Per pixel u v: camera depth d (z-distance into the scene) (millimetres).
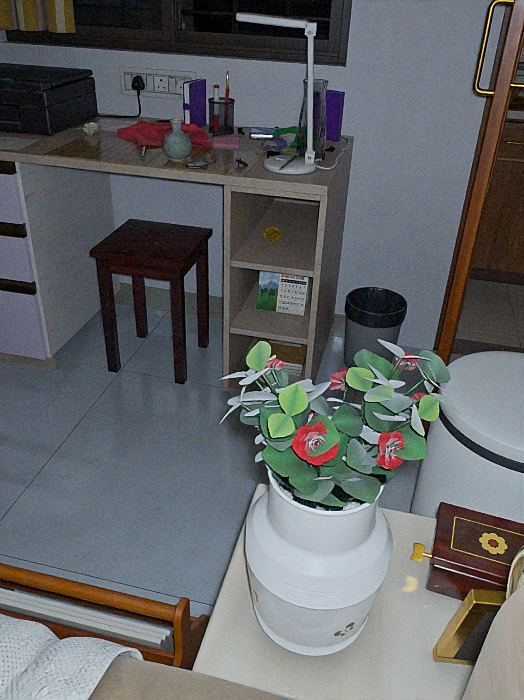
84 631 985
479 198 1463
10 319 1992
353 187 2091
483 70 1827
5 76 1832
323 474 577
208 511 1598
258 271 2086
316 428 525
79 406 1955
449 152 1964
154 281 2467
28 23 1887
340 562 592
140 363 2177
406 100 1917
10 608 1004
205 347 2276
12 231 1844
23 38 2150
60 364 2154
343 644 659
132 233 2012
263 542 617
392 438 536
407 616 724
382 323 2035
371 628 709
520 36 1281
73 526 1540
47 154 1664
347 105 1966
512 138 2483
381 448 536
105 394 2014
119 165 1622
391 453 536
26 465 1719
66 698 490
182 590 1393
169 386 2065
